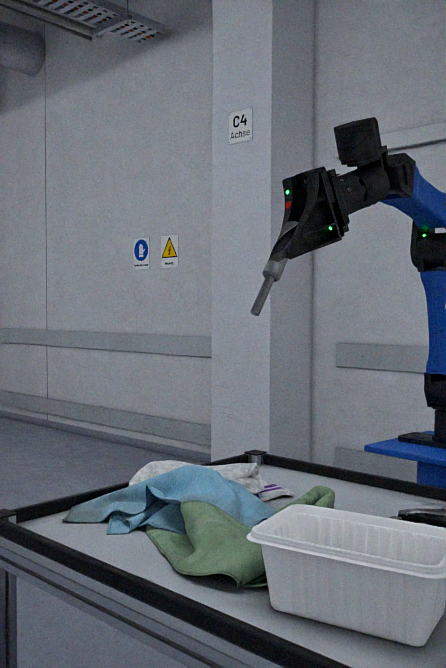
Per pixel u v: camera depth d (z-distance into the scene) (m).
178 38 5.242
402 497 1.029
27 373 6.897
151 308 5.548
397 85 3.981
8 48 6.264
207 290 5.102
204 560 0.715
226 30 4.296
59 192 6.413
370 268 4.139
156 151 5.453
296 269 4.300
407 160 1.004
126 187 5.726
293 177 0.937
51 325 6.570
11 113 6.971
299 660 0.528
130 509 0.913
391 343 4.055
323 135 4.347
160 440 5.517
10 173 7.017
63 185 6.365
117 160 5.800
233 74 4.266
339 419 4.323
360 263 4.186
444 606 0.626
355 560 0.577
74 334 6.274
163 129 5.389
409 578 0.563
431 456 1.198
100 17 4.932
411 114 3.925
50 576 0.770
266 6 4.069
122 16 4.895
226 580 0.712
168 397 5.436
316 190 0.892
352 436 4.260
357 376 4.223
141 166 5.585
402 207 1.100
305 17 4.288
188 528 0.792
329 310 4.353
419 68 3.883
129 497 0.964
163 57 5.365
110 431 5.972
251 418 4.242
